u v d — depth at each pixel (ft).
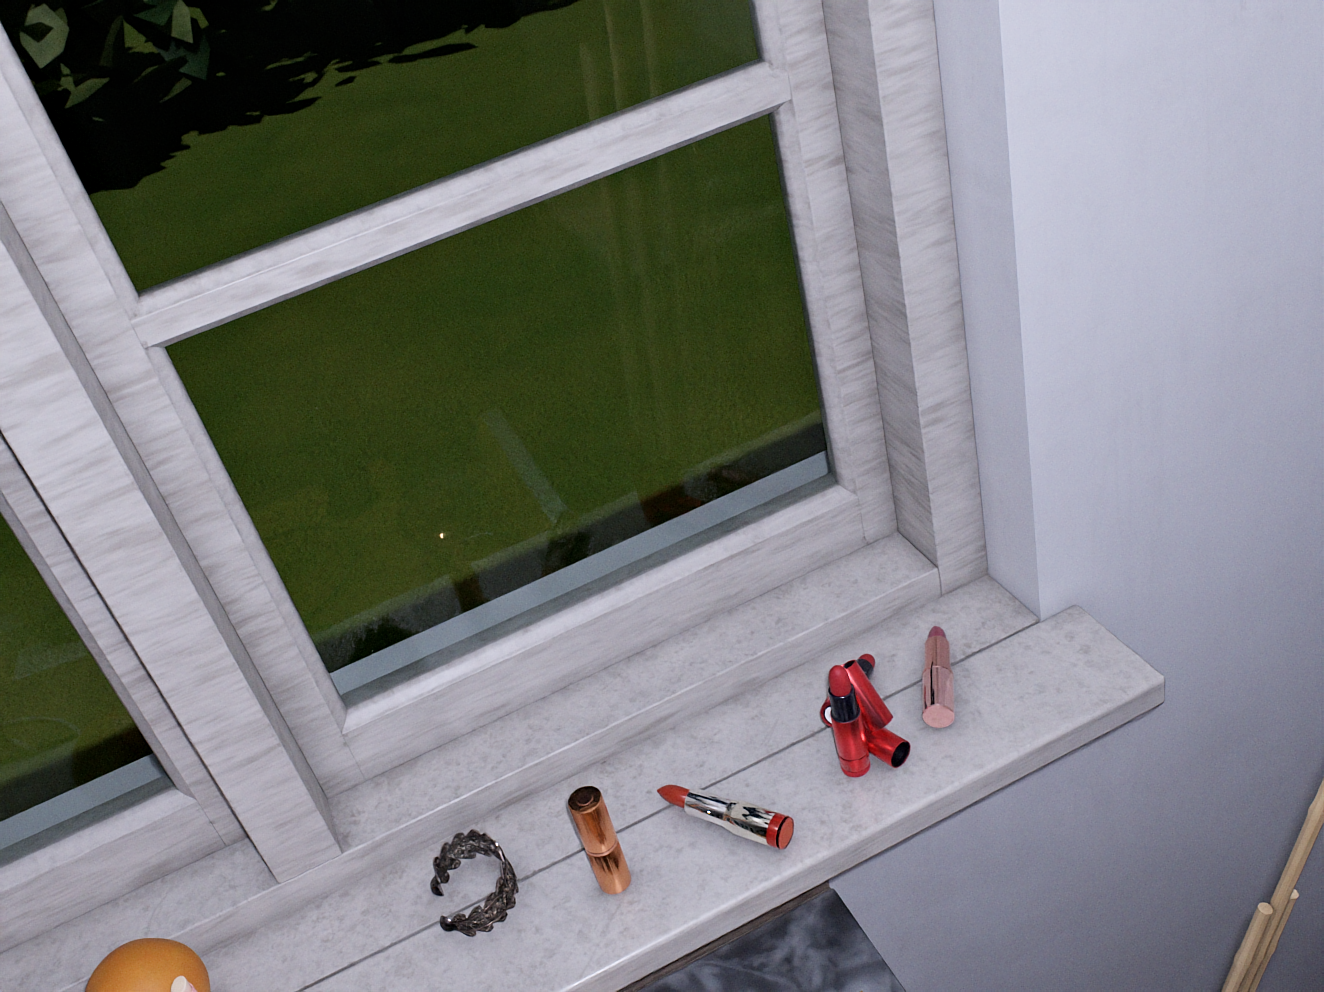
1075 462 2.742
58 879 2.686
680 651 2.988
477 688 2.879
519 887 2.660
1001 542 2.965
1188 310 2.662
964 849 3.238
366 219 2.312
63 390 2.053
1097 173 2.403
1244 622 3.250
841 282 2.749
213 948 2.703
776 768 2.759
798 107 2.518
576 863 2.677
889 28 2.320
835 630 2.981
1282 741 3.583
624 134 2.408
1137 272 2.558
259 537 2.534
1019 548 2.893
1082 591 2.949
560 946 2.523
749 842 2.620
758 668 2.941
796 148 2.570
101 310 2.188
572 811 2.460
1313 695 3.535
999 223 2.427
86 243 2.130
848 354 2.845
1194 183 2.507
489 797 2.806
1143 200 2.477
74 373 2.049
